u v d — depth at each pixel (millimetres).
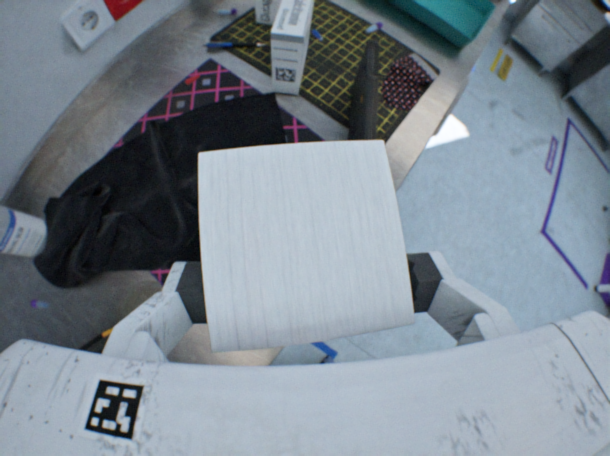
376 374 54
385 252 92
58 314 391
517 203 1527
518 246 1476
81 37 324
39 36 257
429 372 53
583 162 1692
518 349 54
